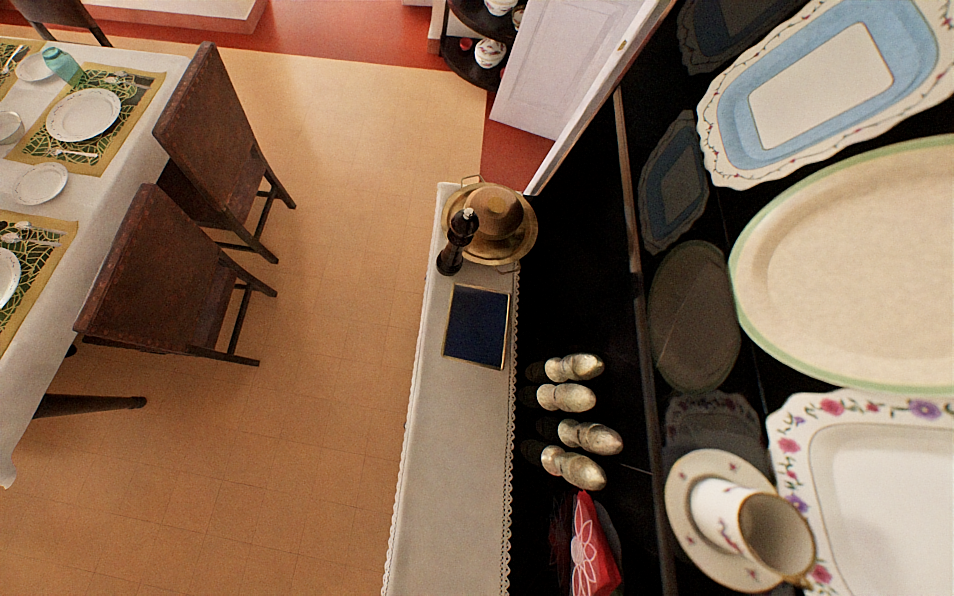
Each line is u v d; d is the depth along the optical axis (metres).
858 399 0.297
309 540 1.362
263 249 1.664
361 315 1.710
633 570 0.575
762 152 0.429
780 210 0.385
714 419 0.355
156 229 0.875
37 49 1.363
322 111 2.233
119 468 1.466
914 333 0.284
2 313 0.947
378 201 1.964
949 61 0.293
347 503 1.408
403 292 1.753
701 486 0.319
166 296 0.956
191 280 1.072
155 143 1.236
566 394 0.590
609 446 0.538
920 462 0.269
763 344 0.369
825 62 0.388
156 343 0.939
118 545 1.364
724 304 0.402
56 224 1.054
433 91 2.290
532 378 0.717
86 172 1.128
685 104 0.522
